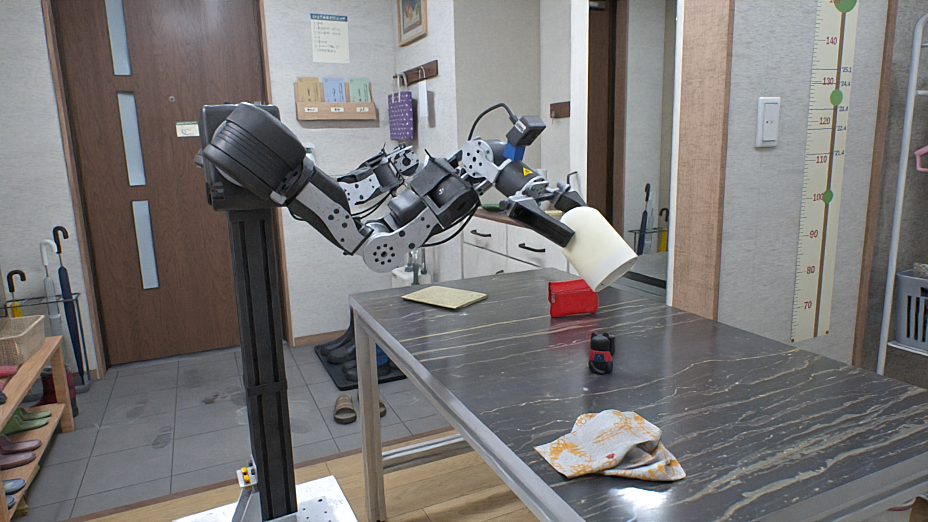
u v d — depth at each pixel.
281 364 0.954
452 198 0.849
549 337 1.274
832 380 1.008
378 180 1.241
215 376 3.062
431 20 2.902
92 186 3.070
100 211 3.103
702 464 0.763
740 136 1.402
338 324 3.578
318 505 1.134
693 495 0.698
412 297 1.609
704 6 1.373
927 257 1.929
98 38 2.979
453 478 2.060
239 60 3.265
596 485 0.725
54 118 2.823
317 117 3.277
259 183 0.734
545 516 0.762
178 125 3.190
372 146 3.490
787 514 0.674
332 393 2.804
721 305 1.467
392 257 0.846
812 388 0.979
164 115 3.156
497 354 1.182
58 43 2.873
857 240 1.654
